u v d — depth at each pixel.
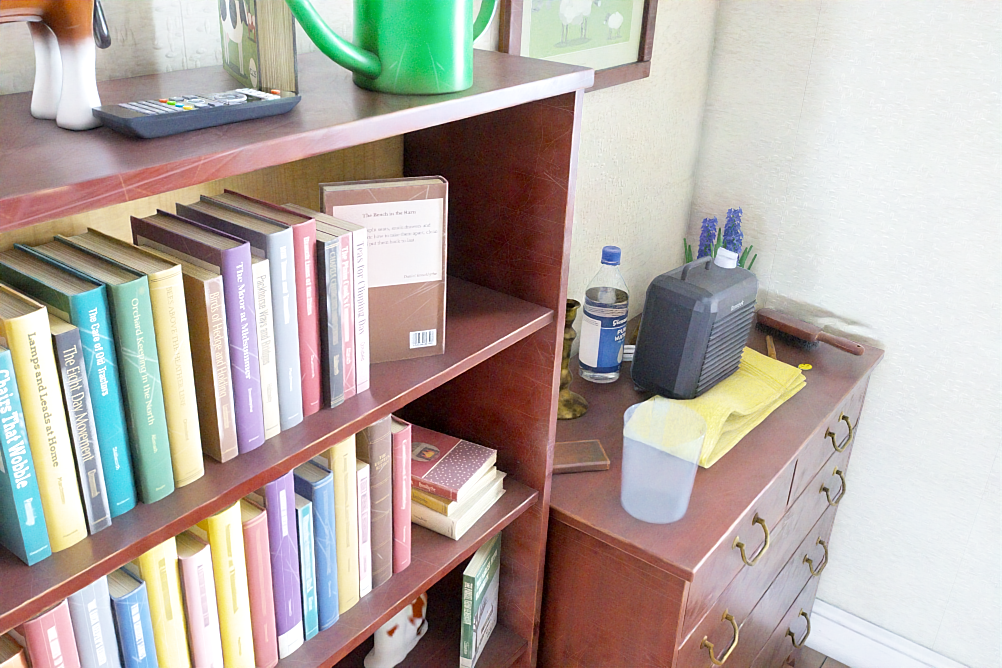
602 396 1.694
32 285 0.704
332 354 0.912
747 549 1.528
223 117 0.735
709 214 2.118
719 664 1.473
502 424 1.300
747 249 2.090
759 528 1.552
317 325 0.894
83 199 0.599
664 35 1.797
